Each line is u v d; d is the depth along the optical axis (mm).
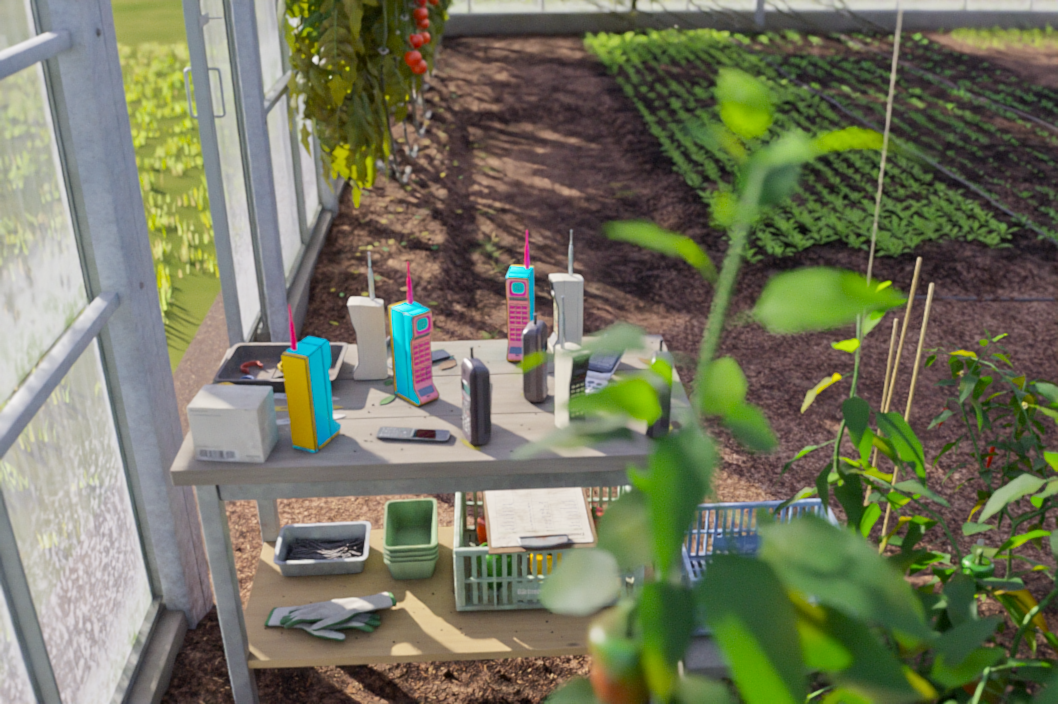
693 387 3797
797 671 683
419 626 2171
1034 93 8290
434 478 1919
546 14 11144
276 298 3813
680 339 4180
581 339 2261
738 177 677
